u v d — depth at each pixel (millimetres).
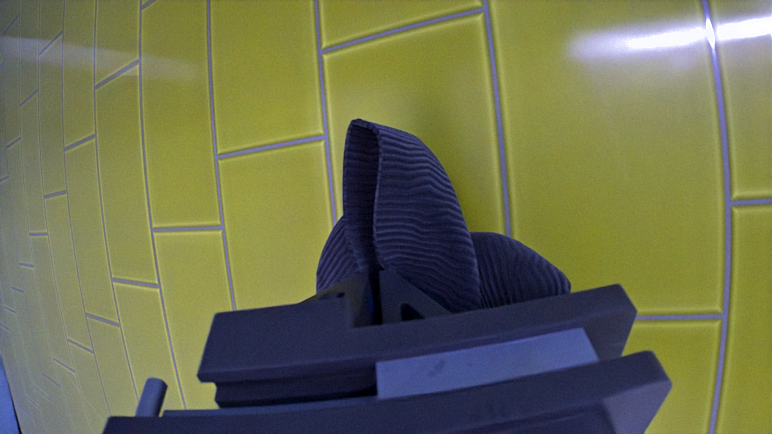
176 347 251
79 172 298
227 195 210
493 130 145
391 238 137
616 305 77
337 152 176
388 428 63
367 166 145
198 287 231
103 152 273
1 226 453
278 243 197
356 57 167
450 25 148
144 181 248
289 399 82
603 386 63
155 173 241
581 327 77
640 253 126
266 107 192
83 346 336
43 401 454
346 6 167
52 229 343
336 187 178
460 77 148
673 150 118
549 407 62
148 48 236
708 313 117
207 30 208
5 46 399
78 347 344
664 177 121
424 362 76
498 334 76
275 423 66
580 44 128
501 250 135
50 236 348
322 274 177
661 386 63
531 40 135
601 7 123
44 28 329
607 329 79
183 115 222
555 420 64
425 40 153
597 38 125
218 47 205
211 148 213
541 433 62
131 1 244
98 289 300
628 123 124
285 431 64
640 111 122
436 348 76
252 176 200
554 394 64
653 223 124
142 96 242
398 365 76
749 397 111
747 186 108
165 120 231
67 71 301
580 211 134
